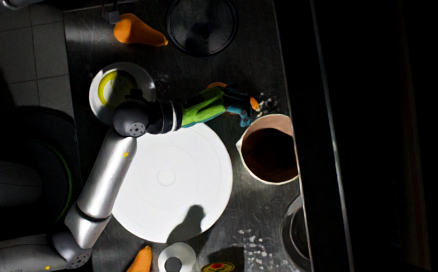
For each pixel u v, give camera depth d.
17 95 2.543
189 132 1.506
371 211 0.637
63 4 2.554
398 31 0.533
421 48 0.507
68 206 2.399
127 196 1.508
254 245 1.550
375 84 0.634
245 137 1.397
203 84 1.591
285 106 1.568
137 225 1.500
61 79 2.532
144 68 1.607
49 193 2.358
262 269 1.544
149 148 1.511
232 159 1.571
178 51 1.602
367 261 0.634
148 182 1.506
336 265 0.985
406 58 0.518
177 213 1.494
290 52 1.017
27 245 1.377
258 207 1.556
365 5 0.653
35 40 2.553
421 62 0.506
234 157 1.570
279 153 1.550
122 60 1.614
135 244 1.577
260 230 1.552
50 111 2.526
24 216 2.360
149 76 1.586
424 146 0.501
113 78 1.532
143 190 1.505
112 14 1.351
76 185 2.446
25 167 2.263
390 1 0.548
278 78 1.575
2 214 2.368
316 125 1.004
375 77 0.631
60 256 1.411
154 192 1.503
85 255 1.432
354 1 0.646
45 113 2.478
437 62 0.505
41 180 2.361
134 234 1.579
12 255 1.344
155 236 1.495
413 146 0.520
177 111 1.298
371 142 0.642
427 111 0.503
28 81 2.544
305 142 1.004
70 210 1.412
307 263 1.517
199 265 1.559
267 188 1.558
